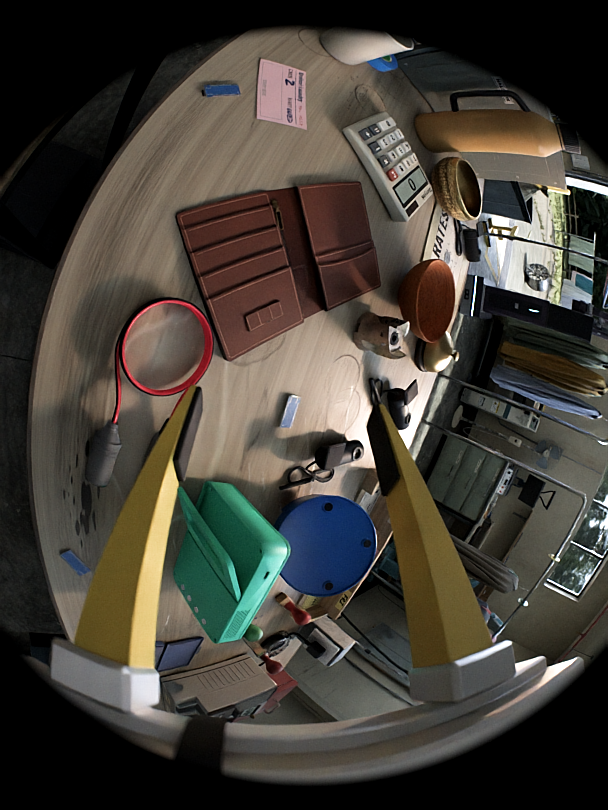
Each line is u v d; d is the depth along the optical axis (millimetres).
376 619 2786
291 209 251
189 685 353
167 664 338
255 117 180
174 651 339
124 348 194
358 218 300
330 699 1563
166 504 71
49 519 188
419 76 226
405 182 302
